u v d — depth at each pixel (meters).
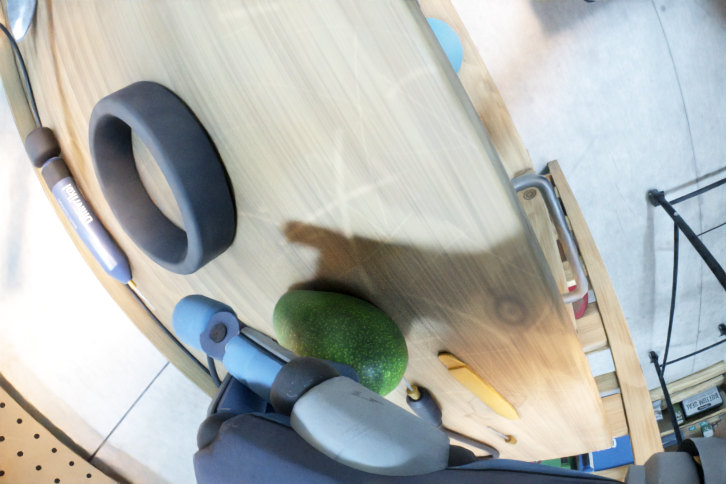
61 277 0.213
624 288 1.176
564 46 0.884
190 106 0.143
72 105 0.179
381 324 0.138
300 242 0.161
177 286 0.231
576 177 1.036
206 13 0.120
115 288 0.274
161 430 0.227
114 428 0.178
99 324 0.235
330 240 0.155
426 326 0.168
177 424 0.251
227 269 0.191
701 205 0.961
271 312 0.200
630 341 0.362
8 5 0.123
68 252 0.235
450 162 0.125
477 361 0.174
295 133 0.134
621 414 0.273
